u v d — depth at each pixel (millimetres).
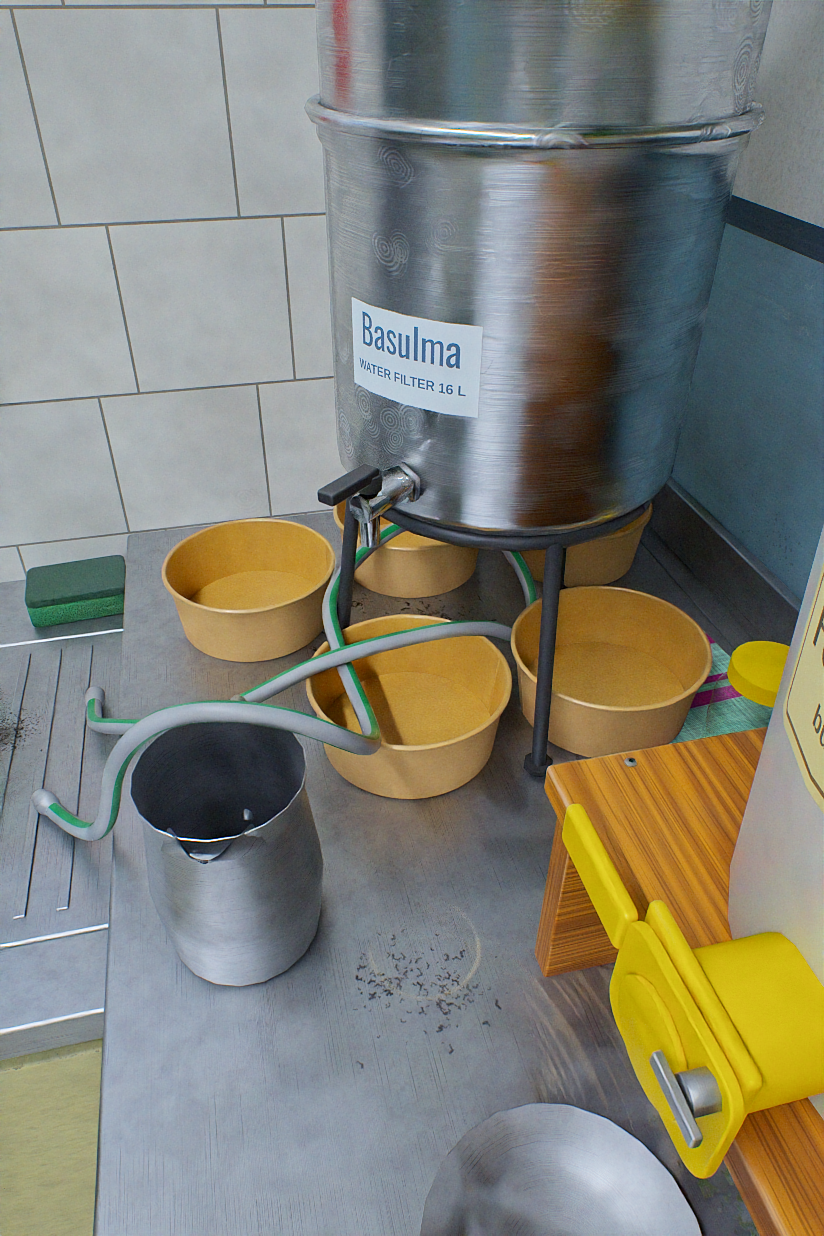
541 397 457
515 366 448
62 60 649
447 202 409
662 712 600
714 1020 239
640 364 462
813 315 640
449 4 363
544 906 472
